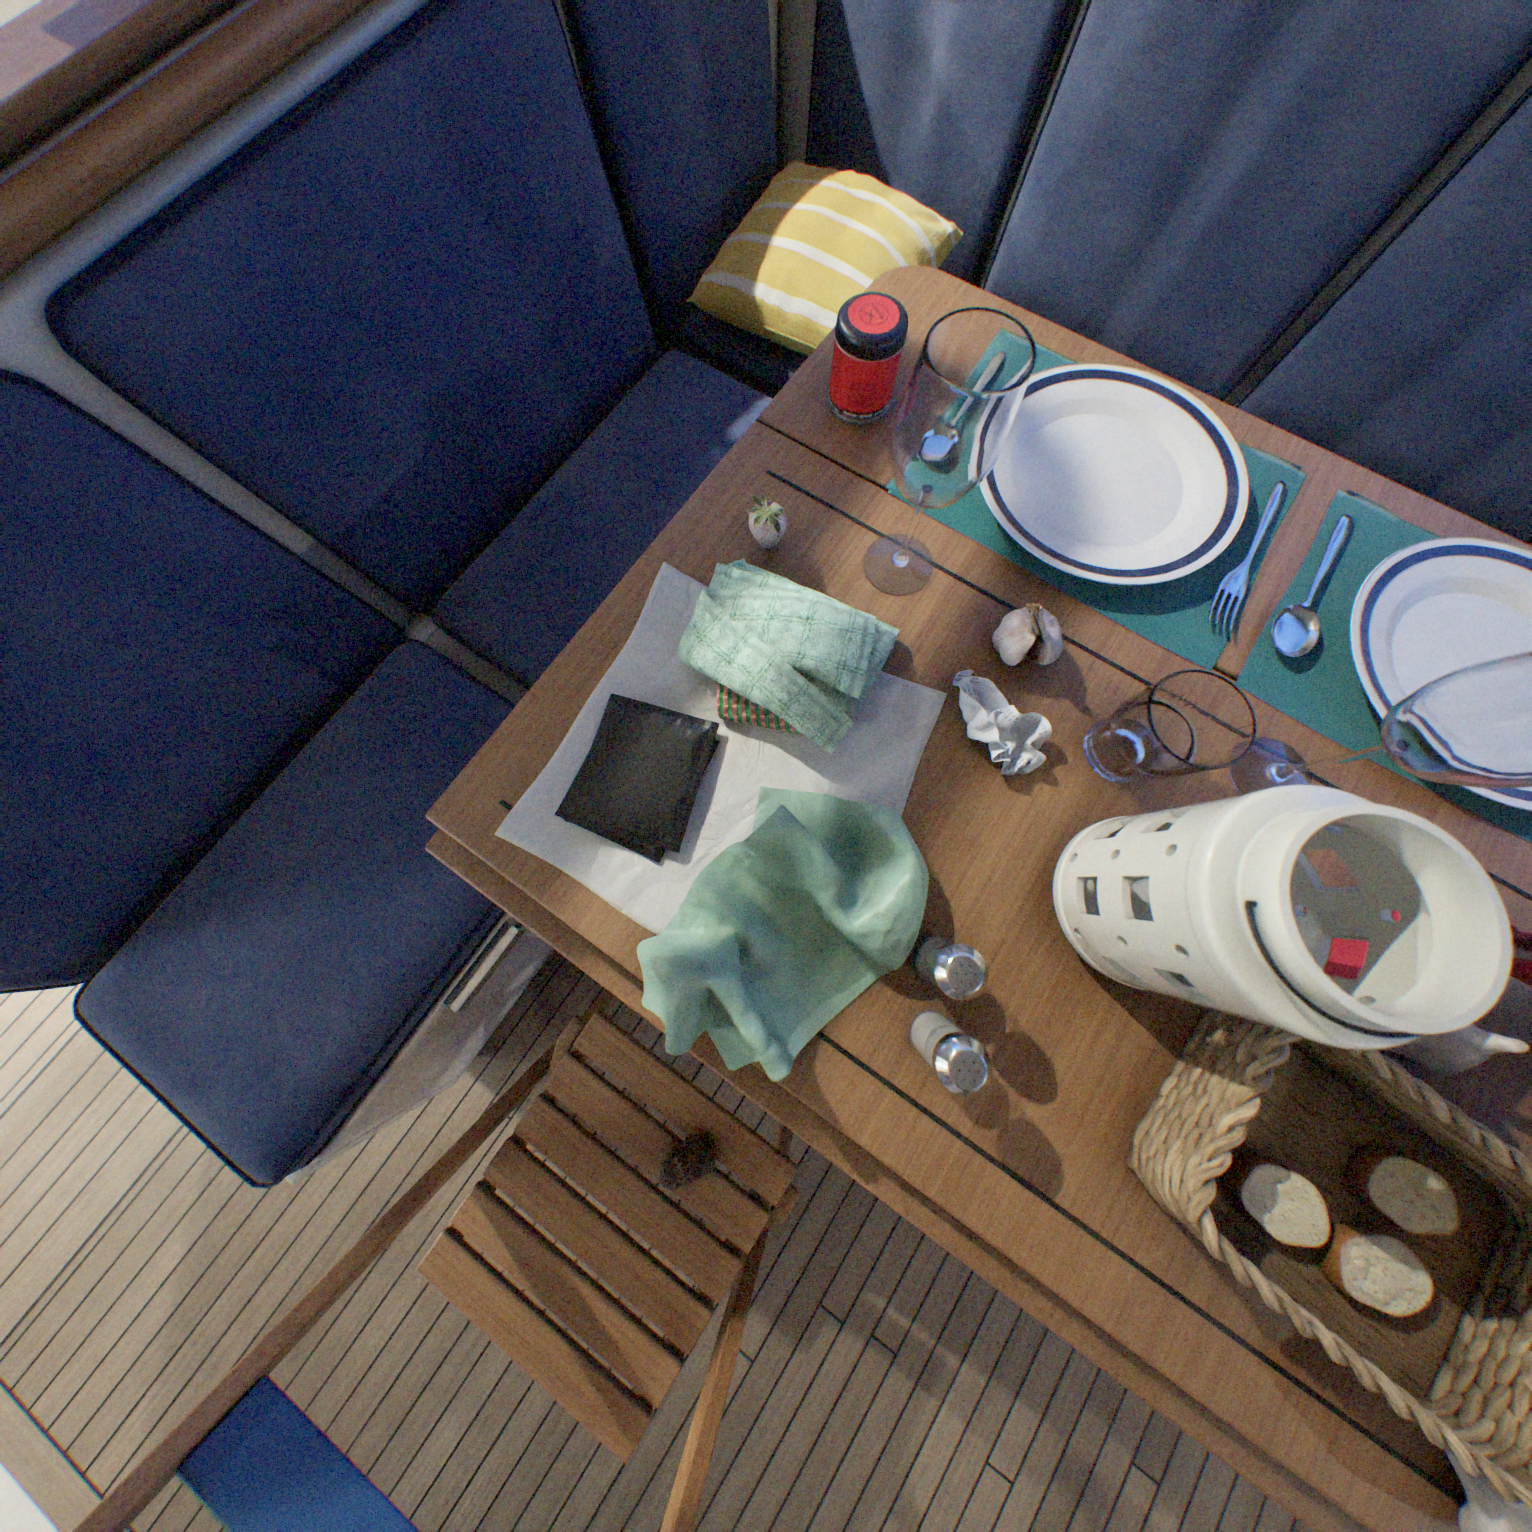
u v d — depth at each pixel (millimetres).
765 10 773
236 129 474
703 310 859
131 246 448
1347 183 649
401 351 625
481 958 730
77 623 523
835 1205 995
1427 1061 351
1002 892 412
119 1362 952
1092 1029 388
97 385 484
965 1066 313
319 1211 1003
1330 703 445
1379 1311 339
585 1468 909
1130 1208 362
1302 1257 346
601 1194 623
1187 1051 376
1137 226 772
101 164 423
